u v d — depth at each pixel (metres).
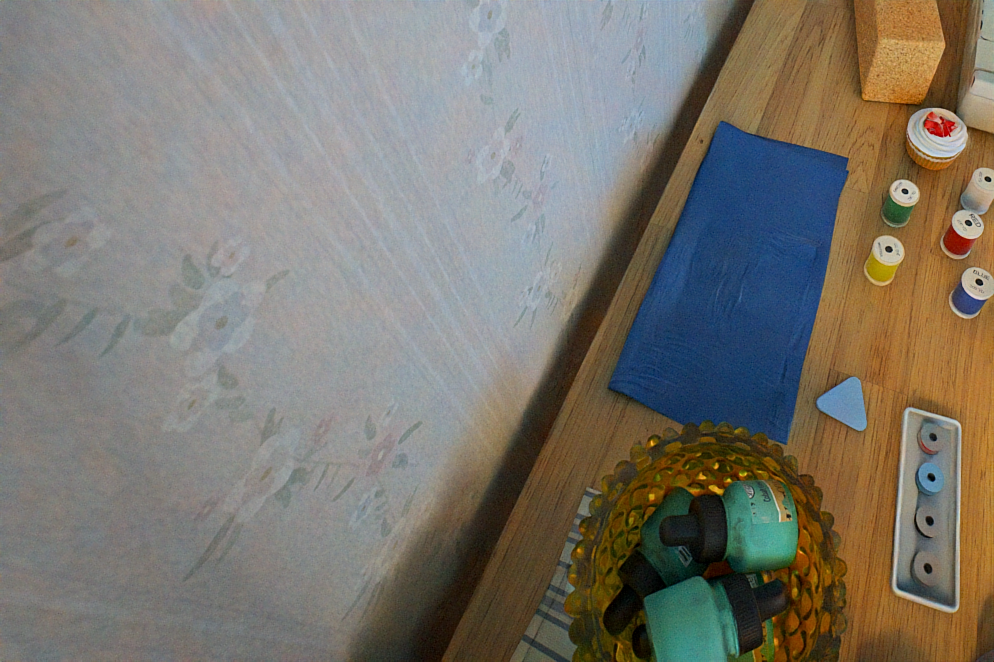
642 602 0.435
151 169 0.203
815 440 0.562
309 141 0.261
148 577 0.245
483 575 0.490
